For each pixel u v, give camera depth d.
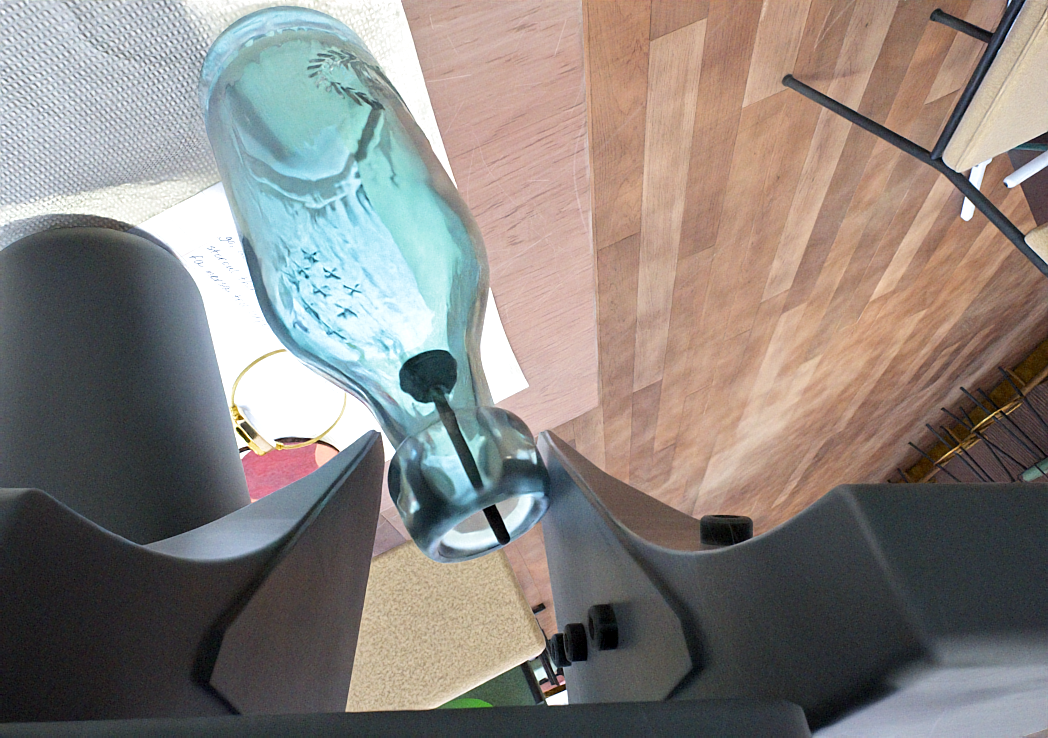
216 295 0.265
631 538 0.079
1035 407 5.072
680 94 1.304
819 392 3.298
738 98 1.386
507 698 1.564
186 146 0.214
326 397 0.349
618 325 1.905
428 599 0.877
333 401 0.354
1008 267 3.061
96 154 0.204
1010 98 0.984
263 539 0.075
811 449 4.194
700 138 1.432
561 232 0.331
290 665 0.079
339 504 0.102
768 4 1.224
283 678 0.076
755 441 3.484
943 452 6.308
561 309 0.385
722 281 1.972
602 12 1.085
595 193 1.421
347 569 0.111
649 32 1.157
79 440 0.162
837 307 2.529
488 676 0.839
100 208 0.217
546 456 0.135
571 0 0.235
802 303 2.354
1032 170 1.575
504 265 0.332
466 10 0.221
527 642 0.851
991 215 1.093
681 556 0.063
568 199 0.315
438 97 0.242
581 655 0.102
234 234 0.247
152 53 0.189
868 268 2.368
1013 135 1.078
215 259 0.252
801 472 4.610
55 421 0.164
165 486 0.163
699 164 1.499
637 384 2.278
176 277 0.223
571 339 0.416
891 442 5.216
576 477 0.109
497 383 0.416
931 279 2.739
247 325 0.285
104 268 0.201
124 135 0.203
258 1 0.190
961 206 2.302
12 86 0.180
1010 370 4.881
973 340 3.833
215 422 0.193
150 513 0.156
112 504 0.154
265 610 0.068
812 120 1.554
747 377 2.691
